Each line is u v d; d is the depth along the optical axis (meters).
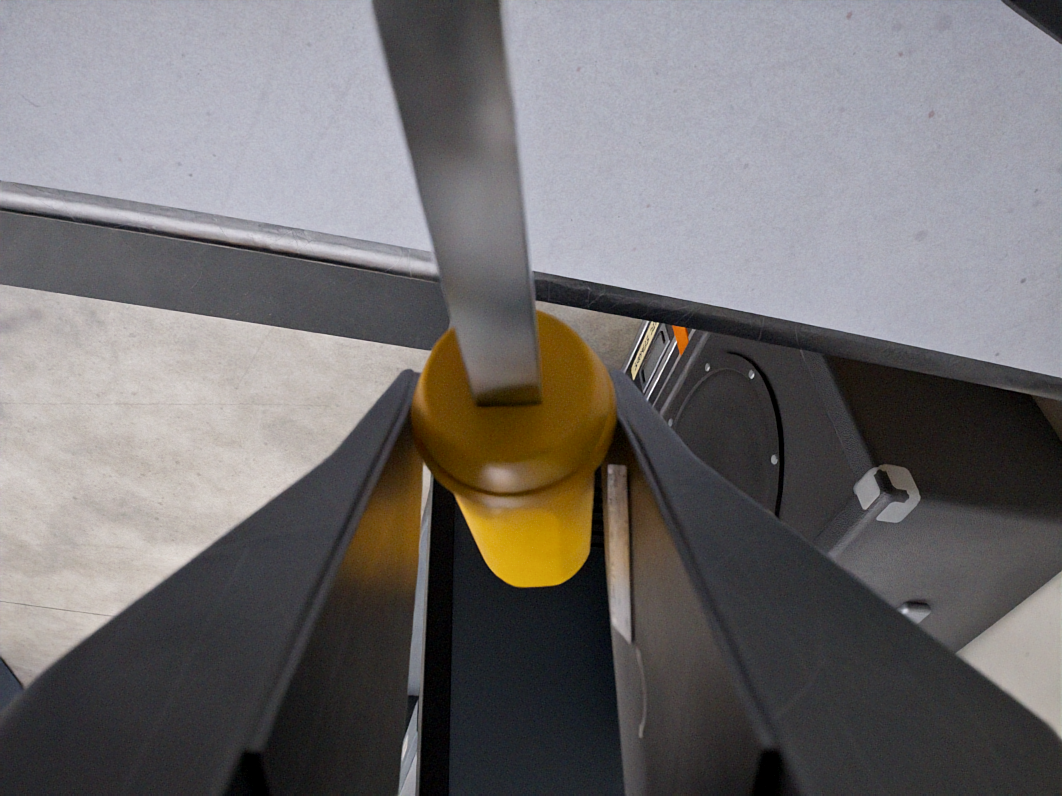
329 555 0.069
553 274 0.325
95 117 0.262
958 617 0.829
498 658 1.138
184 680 0.053
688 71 0.265
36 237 1.157
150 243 1.182
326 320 1.315
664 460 0.086
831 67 0.265
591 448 0.092
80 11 0.235
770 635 0.059
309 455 1.565
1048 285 0.341
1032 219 0.314
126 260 1.201
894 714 0.051
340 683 0.068
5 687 2.166
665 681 0.076
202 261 1.213
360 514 0.076
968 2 0.249
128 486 1.608
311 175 0.285
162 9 0.238
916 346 0.365
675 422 1.135
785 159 0.291
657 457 0.087
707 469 0.084
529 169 0.289
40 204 0.286
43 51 0.243
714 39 0.257
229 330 1.323
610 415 0.095
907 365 0.375
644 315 0.345
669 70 0.264
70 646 2.108
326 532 0.072
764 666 0.056
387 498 0.087
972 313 0.351
